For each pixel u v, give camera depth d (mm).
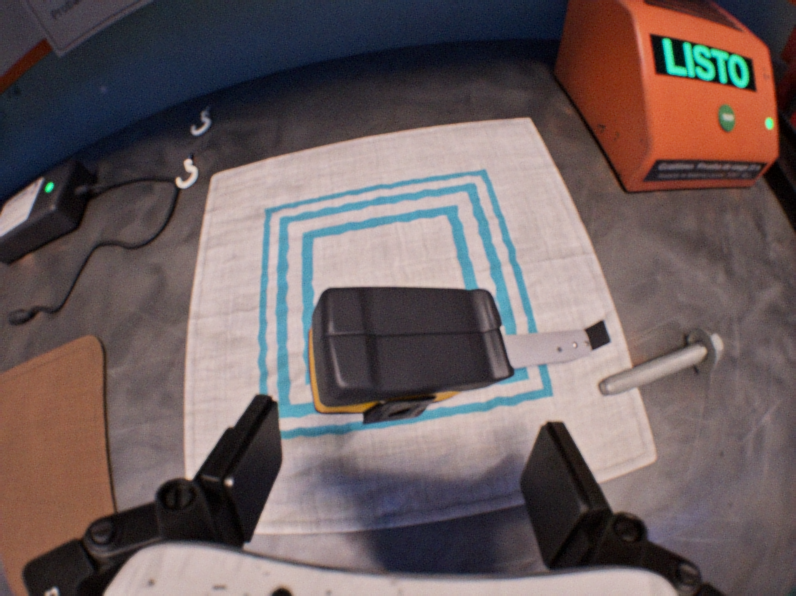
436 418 190
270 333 221
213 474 72
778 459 141
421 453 183
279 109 319
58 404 212
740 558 121
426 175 260
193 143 318
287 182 273
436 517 168
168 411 207
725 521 136
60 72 264
